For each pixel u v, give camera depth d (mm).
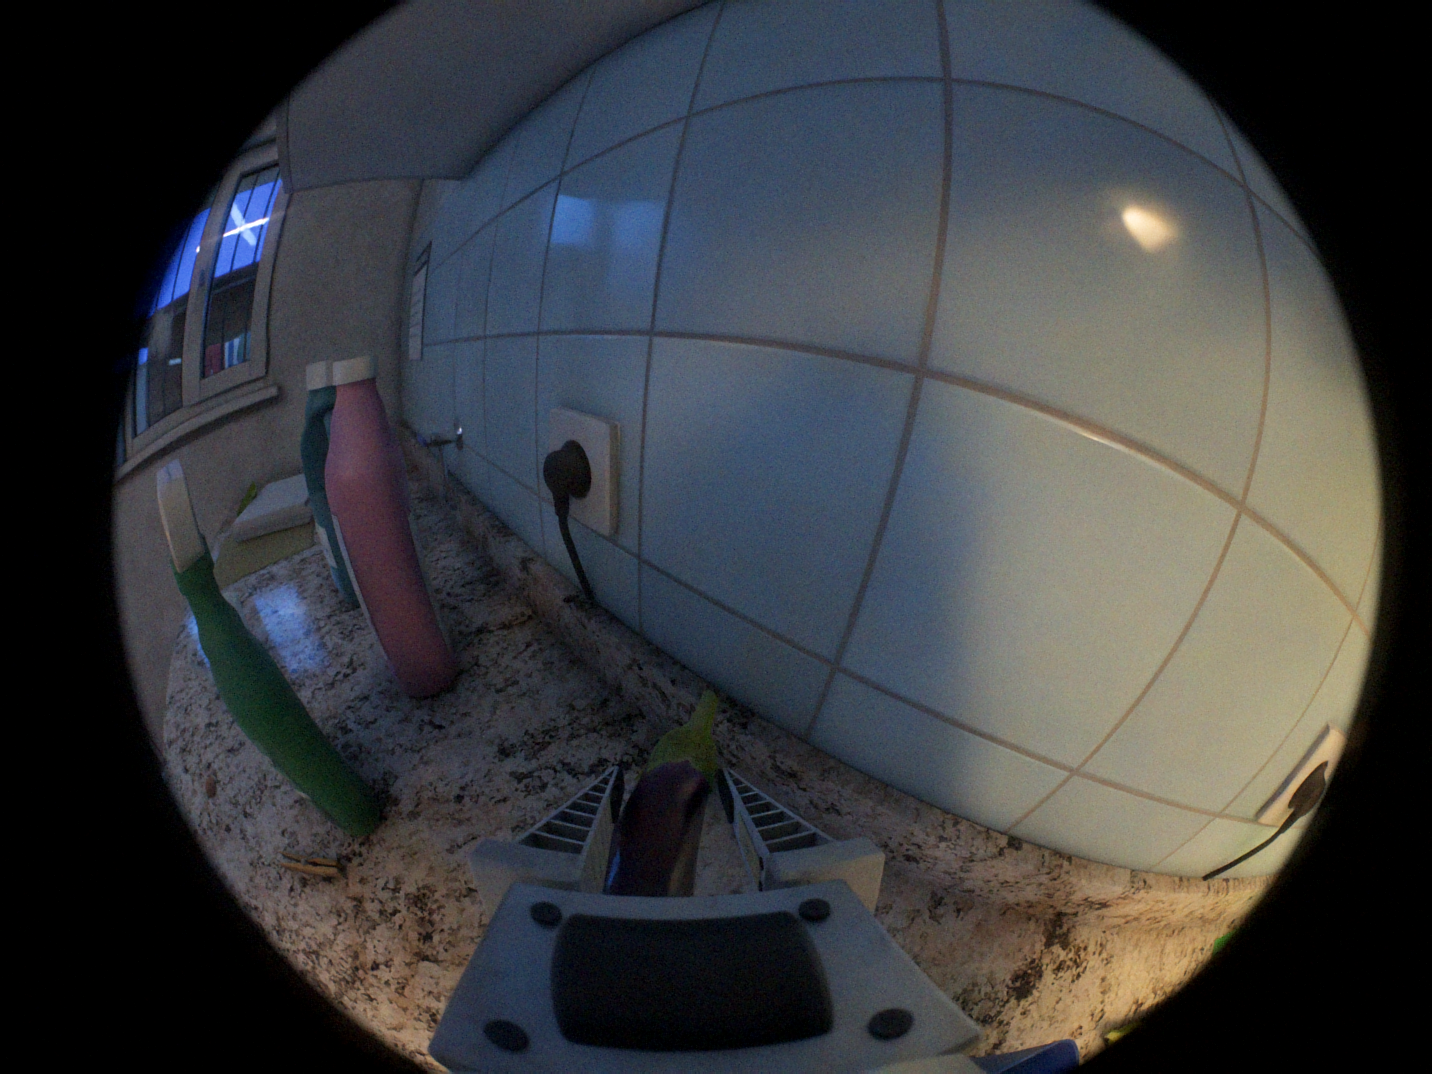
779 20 84
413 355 626
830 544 182
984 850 150
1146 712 102
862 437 158
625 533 273
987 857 147
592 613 313
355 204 410
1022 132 70
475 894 128
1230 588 71
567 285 241
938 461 142
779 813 108
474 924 108
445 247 412
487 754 231
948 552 150
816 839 90
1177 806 82
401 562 215
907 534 158
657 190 173
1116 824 110
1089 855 121
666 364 207
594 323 234
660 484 237
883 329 138
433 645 253
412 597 229
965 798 171
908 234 118
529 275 269
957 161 93
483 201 306
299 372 517
